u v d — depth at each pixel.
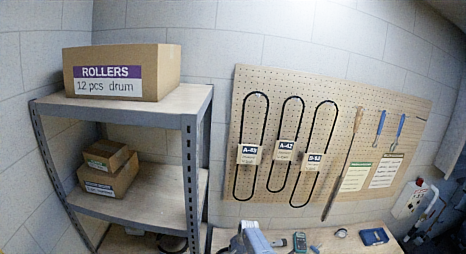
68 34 0.550
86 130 0.766
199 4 0.684
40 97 0.466
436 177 1.108
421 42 0.727
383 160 0.967
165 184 0.799
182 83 0.785
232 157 0.922
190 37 0.734
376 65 0.783
